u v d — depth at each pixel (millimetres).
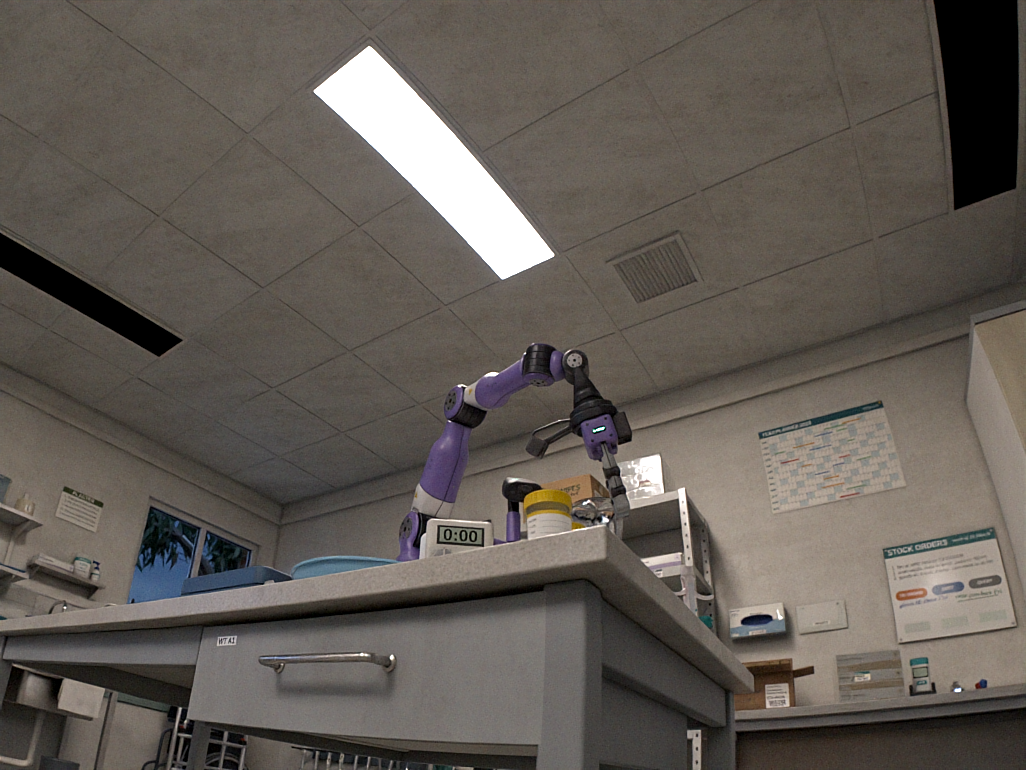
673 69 1527
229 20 1724
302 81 1892
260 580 1089
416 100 1865
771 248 1993
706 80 1519
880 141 1447
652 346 2684
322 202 2367
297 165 2222
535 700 467
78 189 2481
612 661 506
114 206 2549
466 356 3070
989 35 1006
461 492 3825
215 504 4753
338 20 1669
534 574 490
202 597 839
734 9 1295
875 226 1720
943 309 1889
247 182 2336
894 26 1130
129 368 3712
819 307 2161
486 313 2758
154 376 3752
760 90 1478
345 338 3129
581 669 447
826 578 2047
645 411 3016
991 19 970
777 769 1935
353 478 4544
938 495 1763
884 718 1412
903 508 1867
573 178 2004
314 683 664
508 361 3034
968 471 1685
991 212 1457
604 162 1907
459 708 518
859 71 1289
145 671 1615
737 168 1751
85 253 2846
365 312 2923
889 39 1168
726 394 2652
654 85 1596
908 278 1855
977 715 1401
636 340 2677
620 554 461
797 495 2253
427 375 3278
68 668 1608
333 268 2696
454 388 1046
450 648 551
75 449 4095
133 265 2881
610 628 515
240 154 2216
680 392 2884
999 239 1526
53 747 3542
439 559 565
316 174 2246
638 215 2064
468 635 542
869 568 1916
